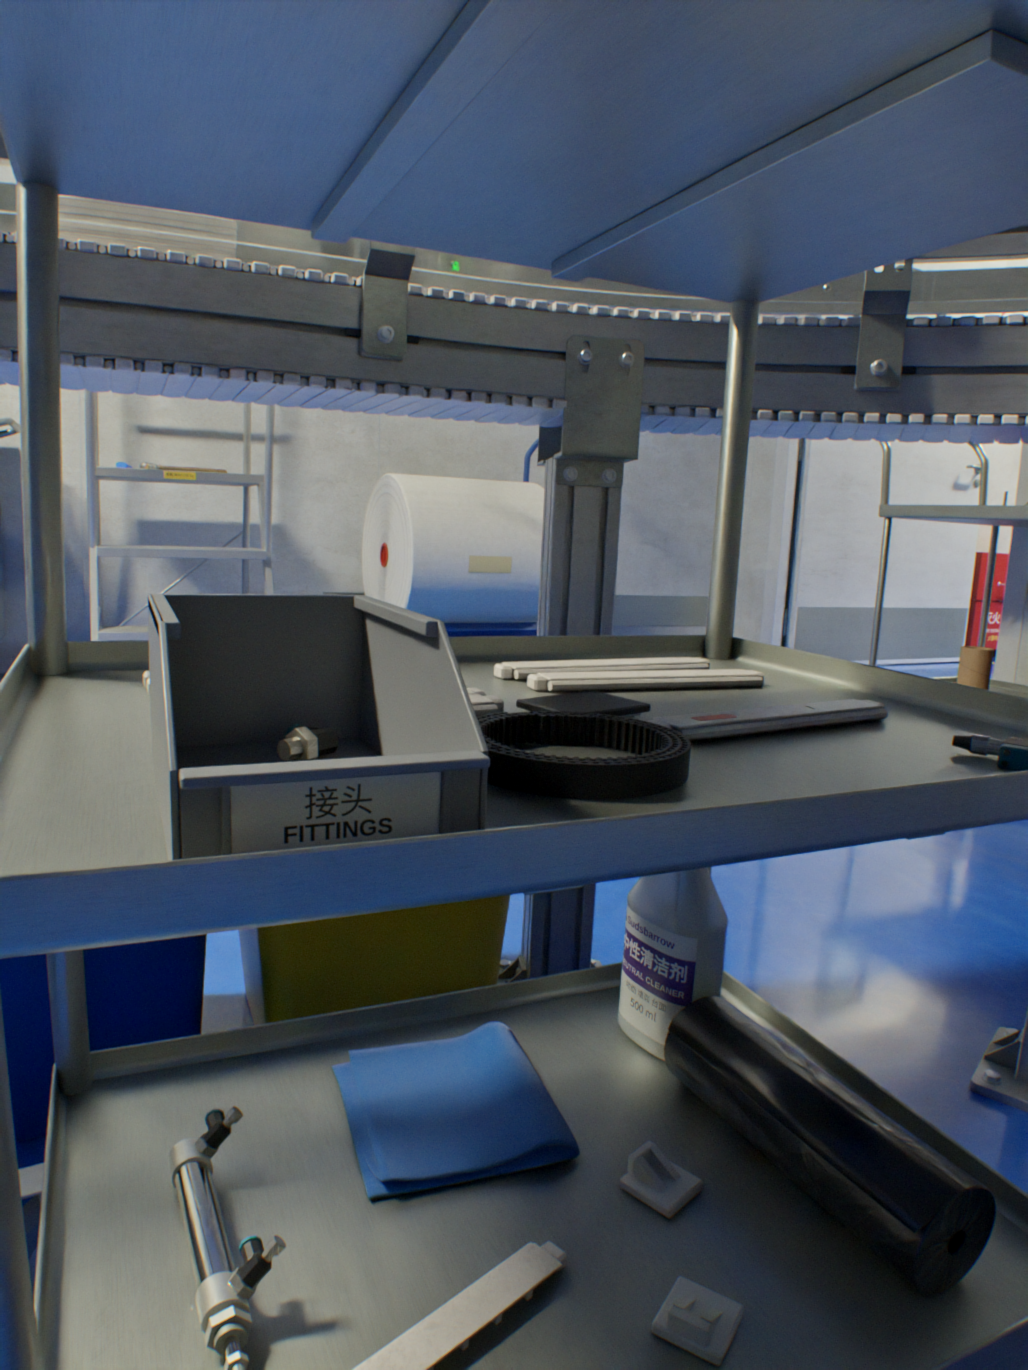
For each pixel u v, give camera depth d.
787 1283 0.507
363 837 0.282
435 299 0.901
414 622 0.342
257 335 0.837
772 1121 0.585
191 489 3.450
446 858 0.265
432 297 0.899
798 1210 0.566
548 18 0.345
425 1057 0.703
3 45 0.371
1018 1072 0.998
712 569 0.810
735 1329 0.469
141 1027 0.864
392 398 0.932
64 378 0.858
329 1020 0.744
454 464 3.858
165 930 0.235
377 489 3.386
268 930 0.902
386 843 0.256
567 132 0.450
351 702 0.437
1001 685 3.053
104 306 0.792
